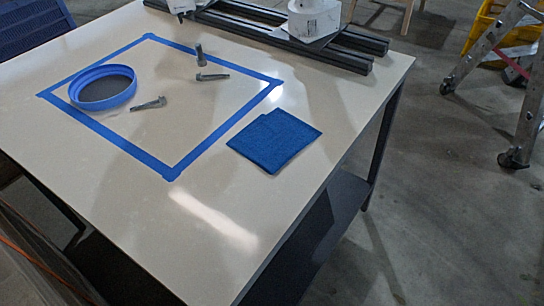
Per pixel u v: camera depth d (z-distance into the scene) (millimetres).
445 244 1398
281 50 1012
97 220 636
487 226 1443
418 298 1258
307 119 797
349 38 978
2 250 580
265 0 3112
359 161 1730
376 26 2672
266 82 906
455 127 1859
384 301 1258
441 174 1645
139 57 1031
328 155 716
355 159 1740
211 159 727
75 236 1518
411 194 1575
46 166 739
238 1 1172
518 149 1581
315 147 734
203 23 1150
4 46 1590
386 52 965
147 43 1087
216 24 1116
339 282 1316
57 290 657
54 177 716
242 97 867
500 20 1571
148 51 1052
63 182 705
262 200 647
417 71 2233
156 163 727
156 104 867
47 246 1155
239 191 665
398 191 1591
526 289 1261
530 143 1518
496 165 1664
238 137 762
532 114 1477
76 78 915
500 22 1596
